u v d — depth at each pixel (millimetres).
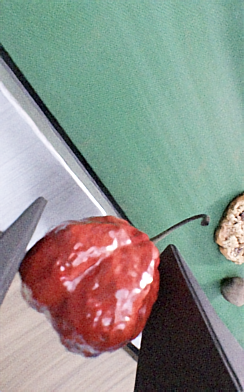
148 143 184
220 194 225
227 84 182
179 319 66
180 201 216
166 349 66
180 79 171
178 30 157
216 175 215
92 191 149
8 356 251
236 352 54
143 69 161
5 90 105
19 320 235
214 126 194
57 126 197
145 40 154
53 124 178
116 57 154
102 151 177
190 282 68
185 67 168
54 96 154
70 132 165
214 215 235
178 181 207
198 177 210
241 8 164
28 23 136
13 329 238
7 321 232
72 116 161
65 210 136
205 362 54
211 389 52
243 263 279
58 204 133
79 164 184
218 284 283
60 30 141
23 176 122
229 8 162
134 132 177
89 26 144
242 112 195
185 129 188
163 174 199
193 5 155
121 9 145
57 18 138
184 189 212
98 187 197
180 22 156
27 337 248
